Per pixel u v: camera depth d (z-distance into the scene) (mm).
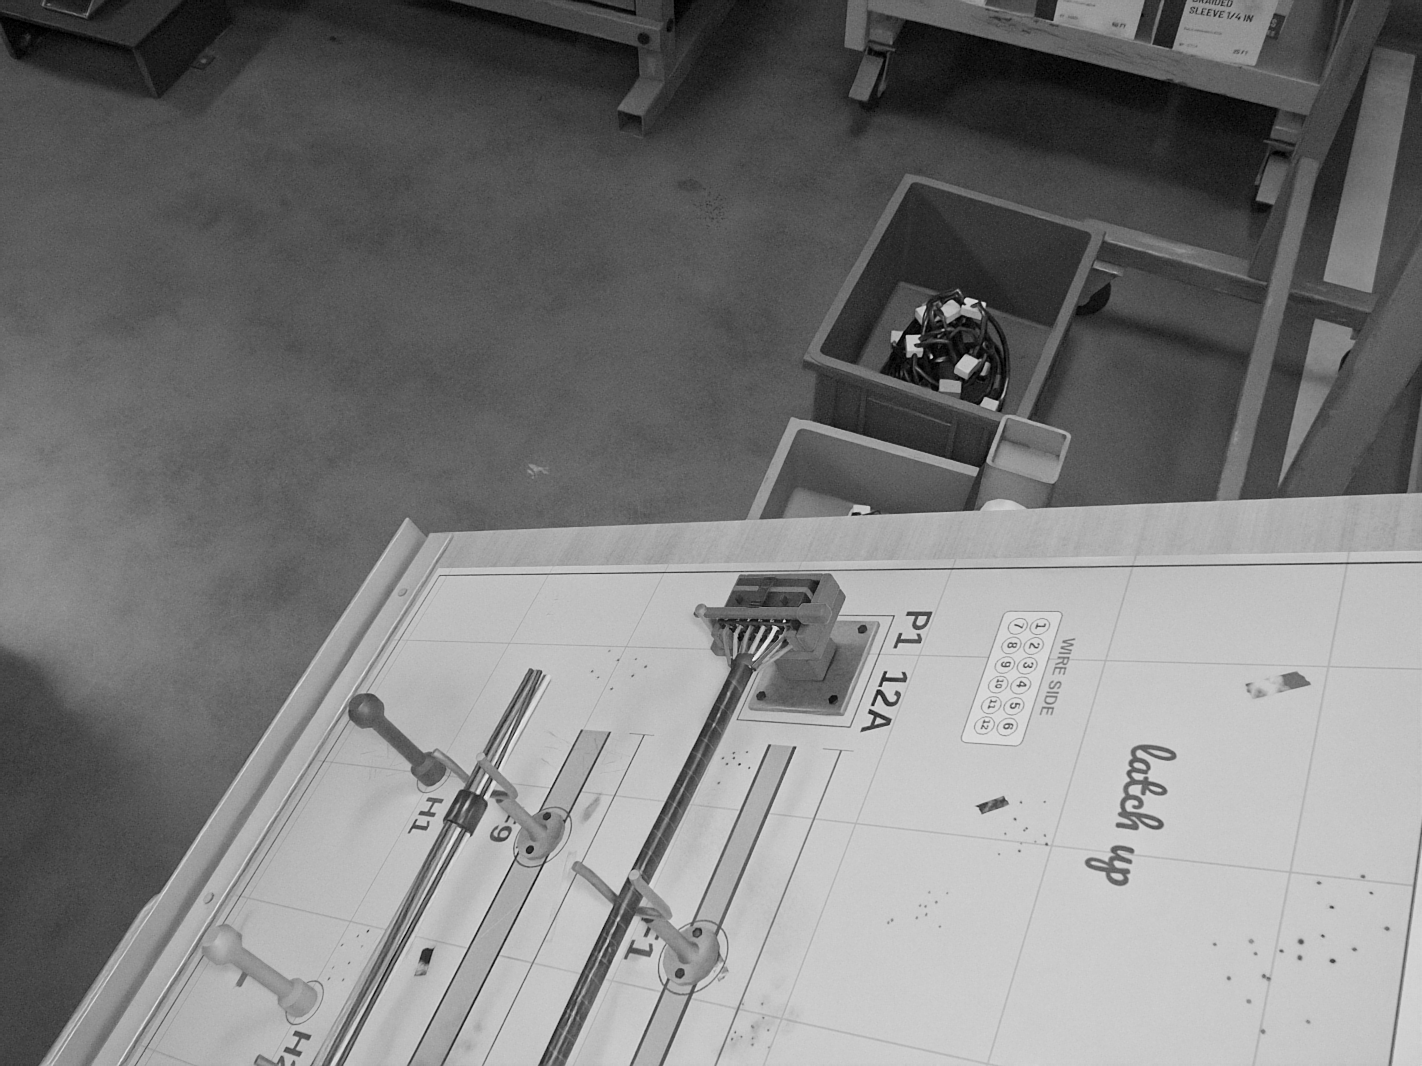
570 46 2578
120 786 1730
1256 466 2001
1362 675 591
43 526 1961
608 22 2350
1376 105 2462
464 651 926
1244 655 627
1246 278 1984
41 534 1953
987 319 1943
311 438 2048
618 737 795
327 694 973
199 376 2120
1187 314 2173
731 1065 615
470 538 1019
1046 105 2468
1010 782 643
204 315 2193
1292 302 1983
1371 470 1994
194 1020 811
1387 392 882
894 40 2364
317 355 2142
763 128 2438
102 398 2097
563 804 780
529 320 2179
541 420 2063
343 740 926
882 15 2372
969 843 632
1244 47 2125
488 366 2125
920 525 791
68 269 2257
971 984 584
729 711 689
